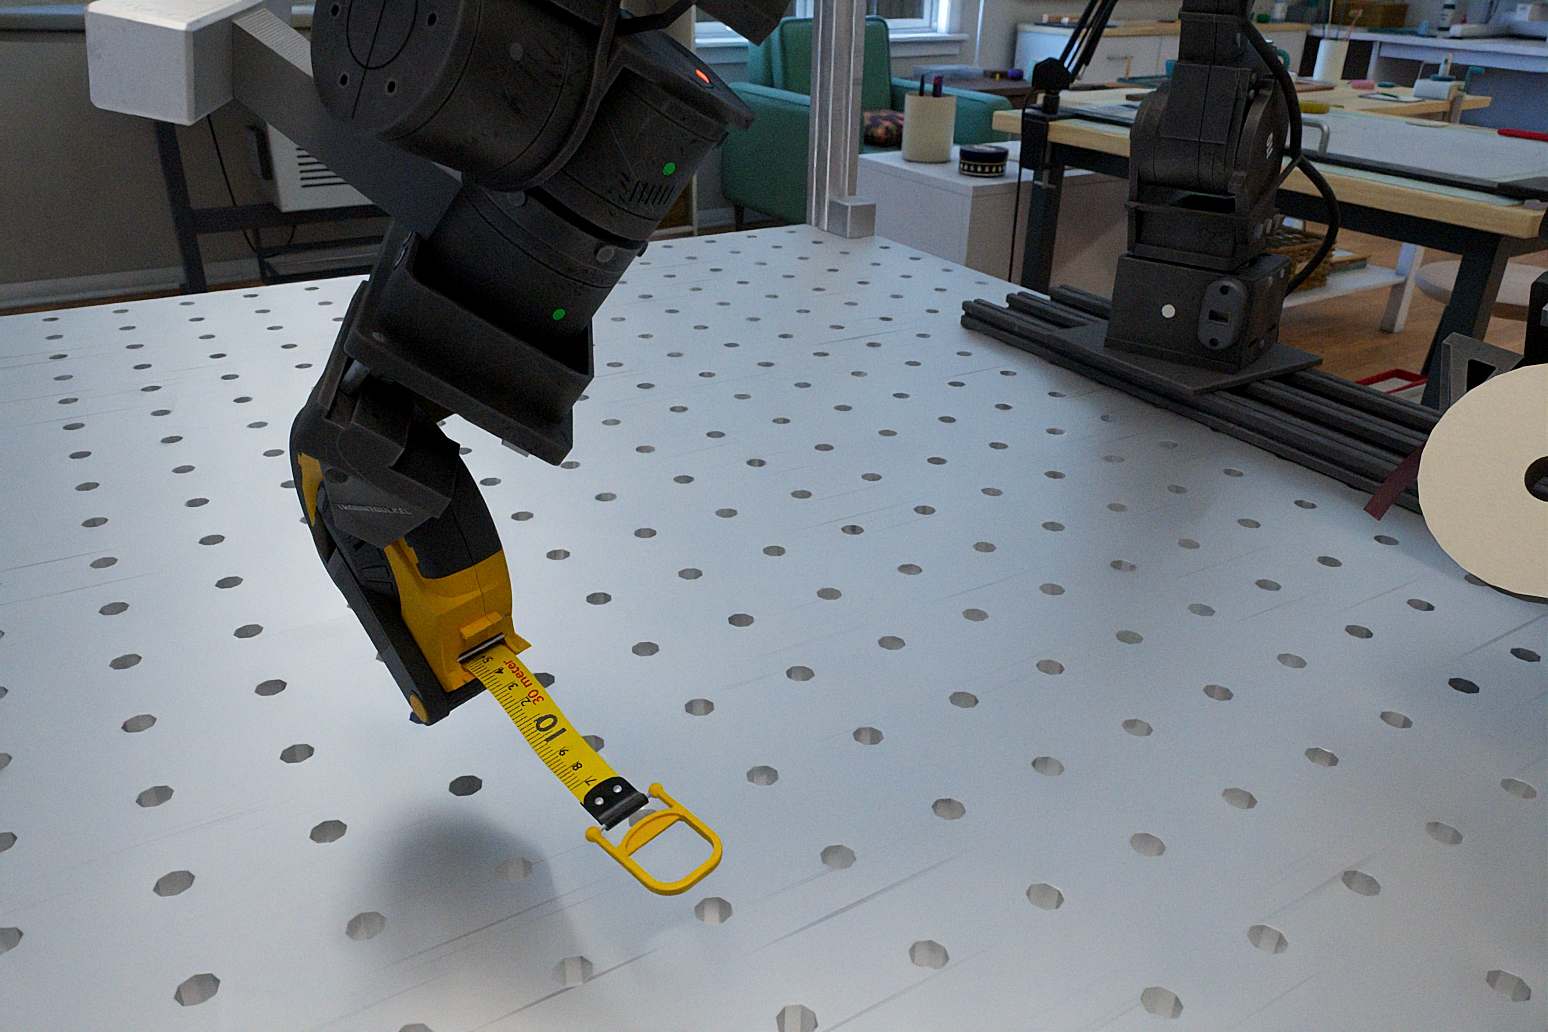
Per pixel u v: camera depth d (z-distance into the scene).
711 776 0.450
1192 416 0.796
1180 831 0.429
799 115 4.240
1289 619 0.566
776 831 0.424
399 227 0.393
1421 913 0.395
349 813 0.427
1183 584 0.594
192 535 0.616
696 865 0.407
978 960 0.372
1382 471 0.687
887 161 2.074
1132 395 0.840
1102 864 0.413
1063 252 2.058
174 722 0.472
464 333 0.337
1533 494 0.664
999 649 0.536
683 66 0.341
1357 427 0.747
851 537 0.632
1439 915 0.395
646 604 0.564
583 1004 0.354
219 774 0.444
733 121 0.350
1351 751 0.474
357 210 3.842
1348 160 1.415
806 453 0.732
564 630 0.541
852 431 0.766
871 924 0.385
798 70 4.543
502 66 0.281
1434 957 0.378
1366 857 0.419
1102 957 0.375
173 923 0.378
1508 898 0.403
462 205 0.345
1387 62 5.877
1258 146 0.732
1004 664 0.525
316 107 0.331
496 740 0.467
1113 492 0.691
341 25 0.291
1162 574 0.603
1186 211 0.779
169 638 0.527
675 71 0.325
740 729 0.477
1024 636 0.546
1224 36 0.713
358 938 0.387
